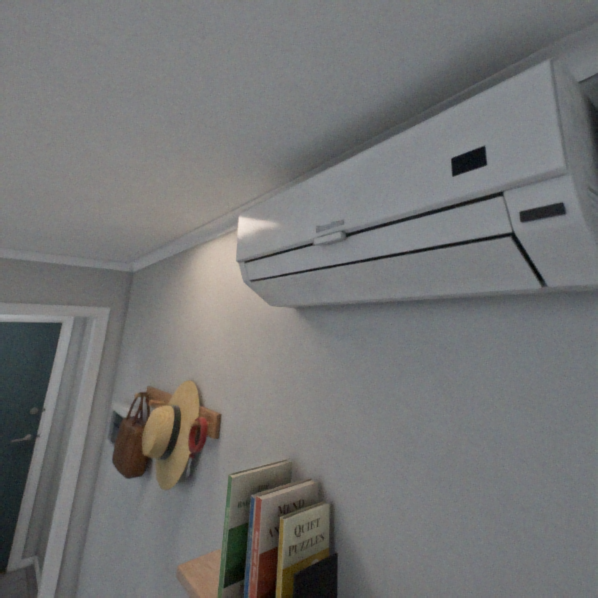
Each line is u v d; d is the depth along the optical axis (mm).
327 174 744
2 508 3189
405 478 713
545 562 527
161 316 2024
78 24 587
